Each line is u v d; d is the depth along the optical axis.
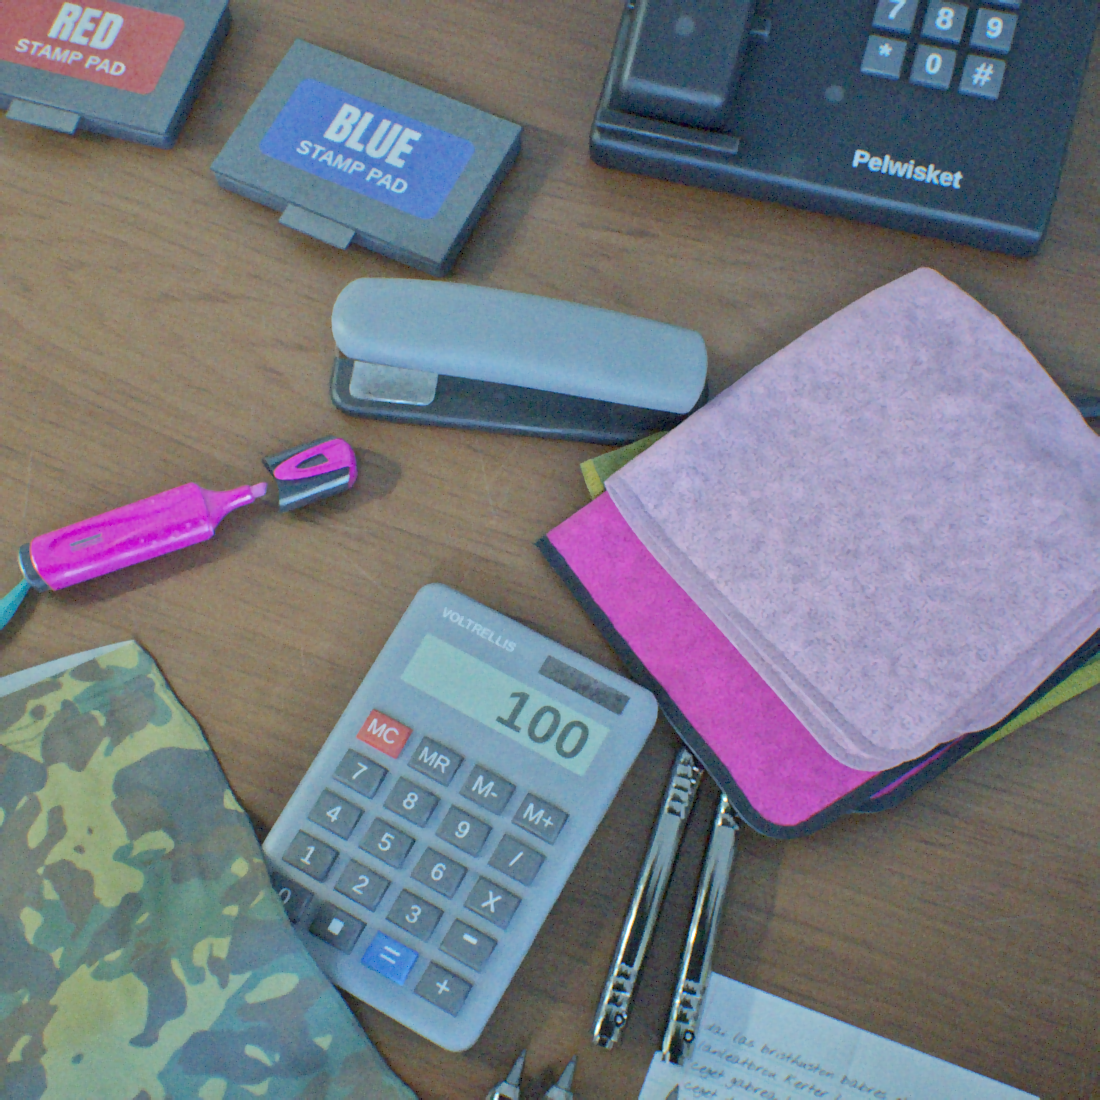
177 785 0.643
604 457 0.677
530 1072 0.603
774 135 0.717
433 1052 0.606
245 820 0.633
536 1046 0.606
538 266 0.725
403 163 0.729
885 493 0.656
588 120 0.752
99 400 0.708
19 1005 0.597
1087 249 0.720
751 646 0.641
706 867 0.617
